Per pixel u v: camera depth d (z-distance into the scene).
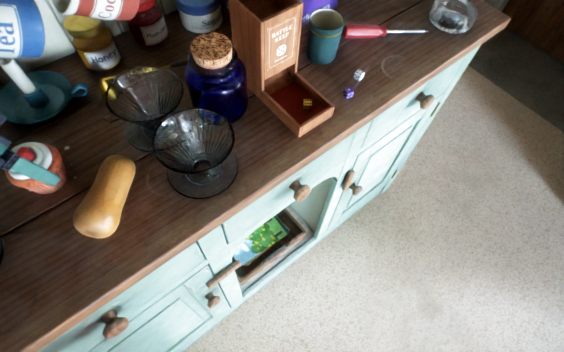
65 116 0.623
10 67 0.550
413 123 1.037
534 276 1.446
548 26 2.045
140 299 0.625
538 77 2.028
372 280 1.397
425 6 0.843
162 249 0.517
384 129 0.878
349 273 1.405
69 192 0.552
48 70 0.672
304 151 0.618
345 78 0.711
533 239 1.527
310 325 1.301
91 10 0.478
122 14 0.508
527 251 1.498
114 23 0.708
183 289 0.740
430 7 0.843
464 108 1.877
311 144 0.626
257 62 0.594
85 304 0.474
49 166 0.514
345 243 1.466
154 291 0.641
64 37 0.665
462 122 1.829
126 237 0.523
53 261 0.499
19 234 0.515
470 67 2.036
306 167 0.703
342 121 0.656
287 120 0.627
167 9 0.763
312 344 1.270
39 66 0.672
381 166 1.188
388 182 1.499
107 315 0.570
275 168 0.597
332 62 0.731
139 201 0.552
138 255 0.511
